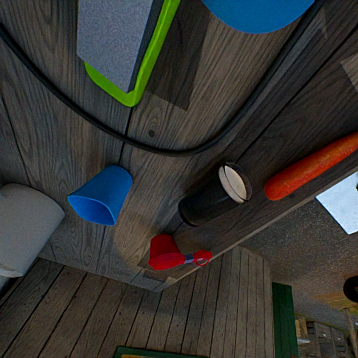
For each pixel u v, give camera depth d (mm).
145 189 352
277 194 277
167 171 311
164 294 1258
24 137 280
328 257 2069
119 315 1041
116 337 987
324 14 151
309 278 2610
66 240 573
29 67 196
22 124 262
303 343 4983
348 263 2138
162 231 471
